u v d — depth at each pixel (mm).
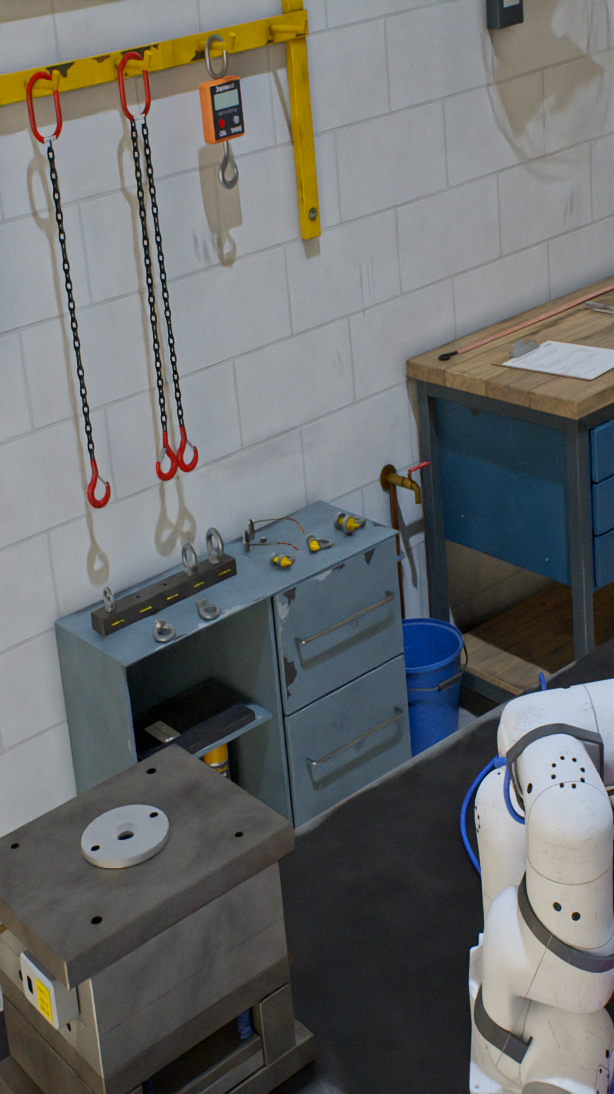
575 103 4514
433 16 4117
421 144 4166
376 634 3883
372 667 3894
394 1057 1726
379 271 4147
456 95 4216
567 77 4475
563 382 3874
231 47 3523
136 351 3700
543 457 3959
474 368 4078
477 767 2234
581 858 1332
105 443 3687
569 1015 1446
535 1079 1432
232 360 3885
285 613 3678
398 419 4282
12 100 3352
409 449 4329
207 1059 1664
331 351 4087
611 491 3883
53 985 1534
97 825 1688
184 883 1585
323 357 4073
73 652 3619
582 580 3894
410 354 4270
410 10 4063
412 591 4431
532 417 3900
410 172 4158
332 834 2130
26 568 3608
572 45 4465
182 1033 1609
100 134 3543
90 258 3578
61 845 1681
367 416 4207
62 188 3504
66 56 3458
